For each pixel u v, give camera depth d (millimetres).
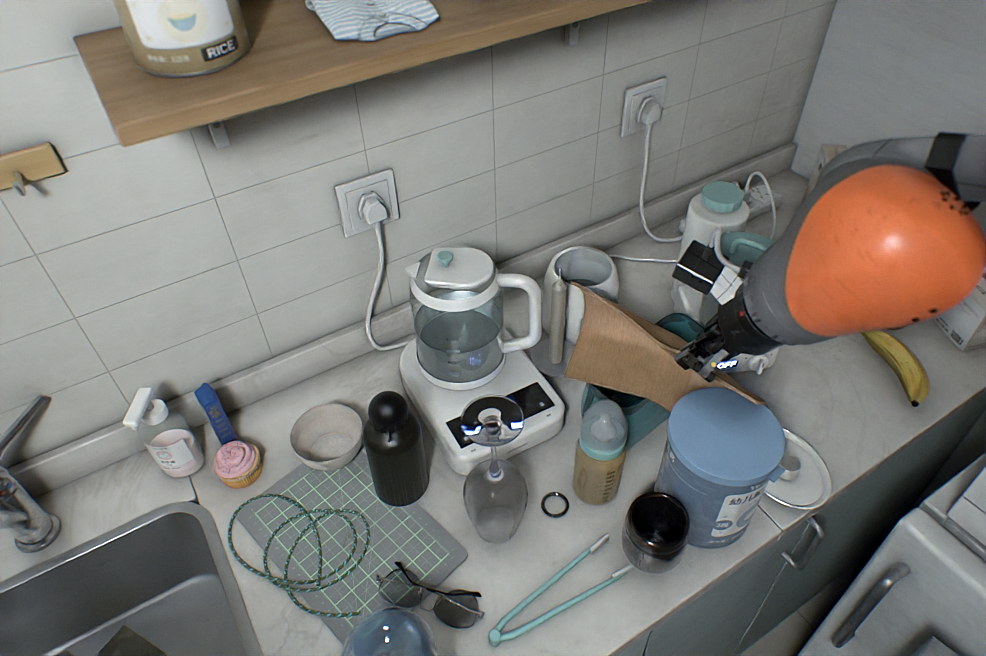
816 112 1416
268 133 848
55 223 776
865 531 1435
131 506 951
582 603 851
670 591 860
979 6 1092
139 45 596
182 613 998
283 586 861
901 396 1072
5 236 756
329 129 888
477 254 954
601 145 1178
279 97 610
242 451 947
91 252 818
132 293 877
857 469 981
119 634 977
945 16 1139
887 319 561
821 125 1418
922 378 1051
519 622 835
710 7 1123
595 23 1017
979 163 558
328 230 981
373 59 636
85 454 962
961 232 508
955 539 905
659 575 875
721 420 836
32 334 838
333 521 928
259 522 928
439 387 1029
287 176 896
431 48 661
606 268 1142
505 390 1024
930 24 1164
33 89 689
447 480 975
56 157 727
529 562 888
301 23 692
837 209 553
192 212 856
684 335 1049
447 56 676
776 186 1473
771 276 632
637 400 1068
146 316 907
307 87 618
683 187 1370
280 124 849
